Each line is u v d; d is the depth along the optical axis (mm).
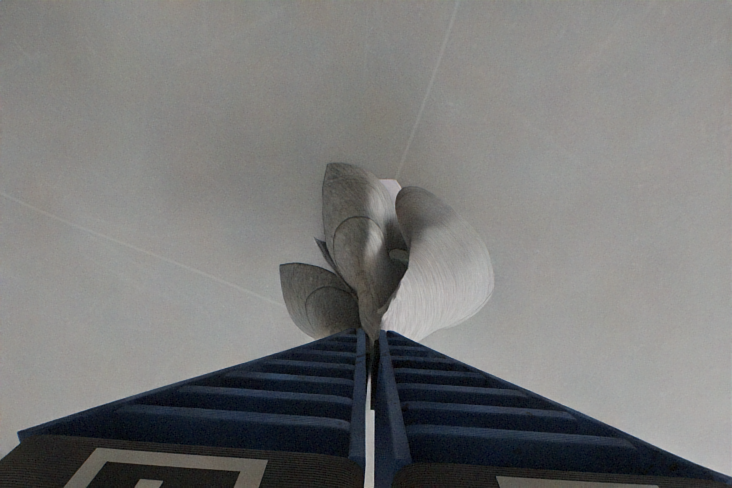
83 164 434
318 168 398
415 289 148
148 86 399
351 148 387
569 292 395
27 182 451
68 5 396
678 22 332
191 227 437
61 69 411
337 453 58
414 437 56
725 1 330
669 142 346
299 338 456
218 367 484
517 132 359
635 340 398
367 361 94
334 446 57
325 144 390
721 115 341
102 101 411
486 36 343
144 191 432
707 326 382
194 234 439
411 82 360
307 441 57
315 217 413
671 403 410
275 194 413
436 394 72
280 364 79
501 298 408
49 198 452
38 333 512
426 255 183
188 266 451
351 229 160
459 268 236
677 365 397
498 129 361
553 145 357
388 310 113
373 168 390
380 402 79
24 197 457
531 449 56
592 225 372
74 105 417
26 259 482
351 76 367
